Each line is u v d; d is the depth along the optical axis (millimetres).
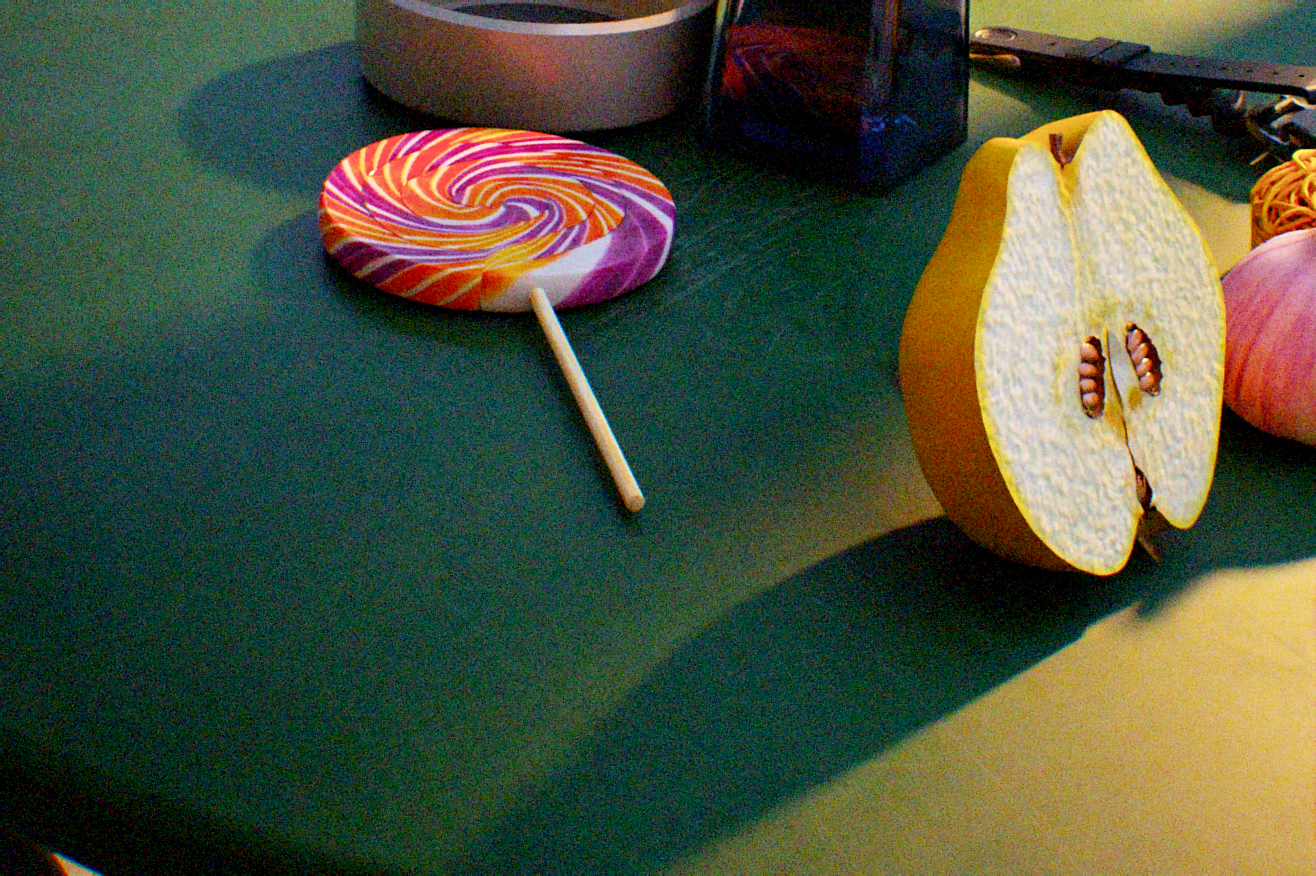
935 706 525
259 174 724
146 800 476
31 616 523
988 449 536
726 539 574
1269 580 580
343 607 537
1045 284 553
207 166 725
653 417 621
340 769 488
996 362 539
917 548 579
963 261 549
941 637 547
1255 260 642
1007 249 545
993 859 483
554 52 748
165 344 631
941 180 765
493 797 485
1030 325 548
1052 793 502
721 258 703
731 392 636
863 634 546
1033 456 545
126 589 535
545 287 658
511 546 564
